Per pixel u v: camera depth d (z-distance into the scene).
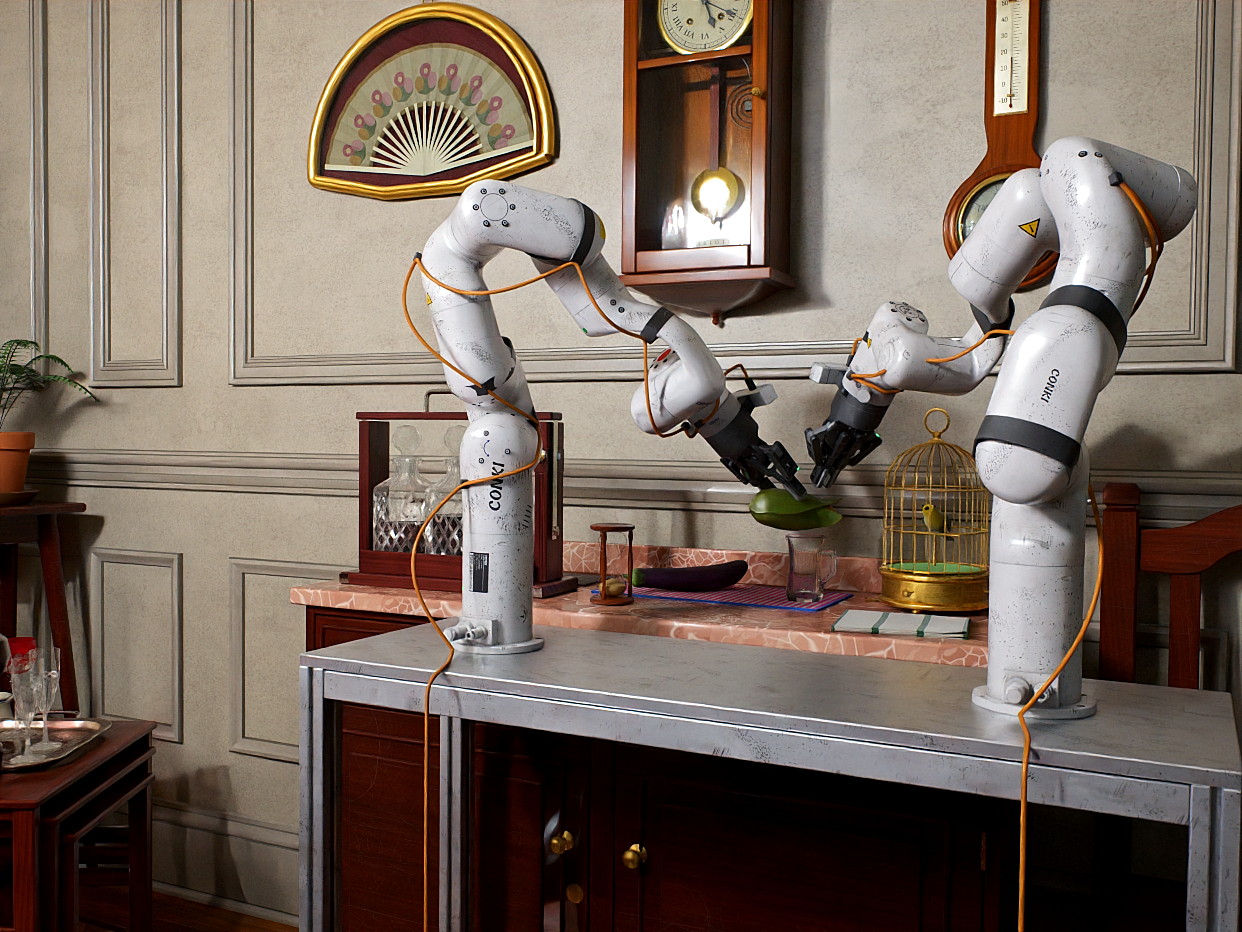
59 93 2.902
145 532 2.804
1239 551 1.705
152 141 2.763
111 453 2.823
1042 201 1.279
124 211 2.810
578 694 1.273
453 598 1.844
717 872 1.640
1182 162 1.791
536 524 1.886
